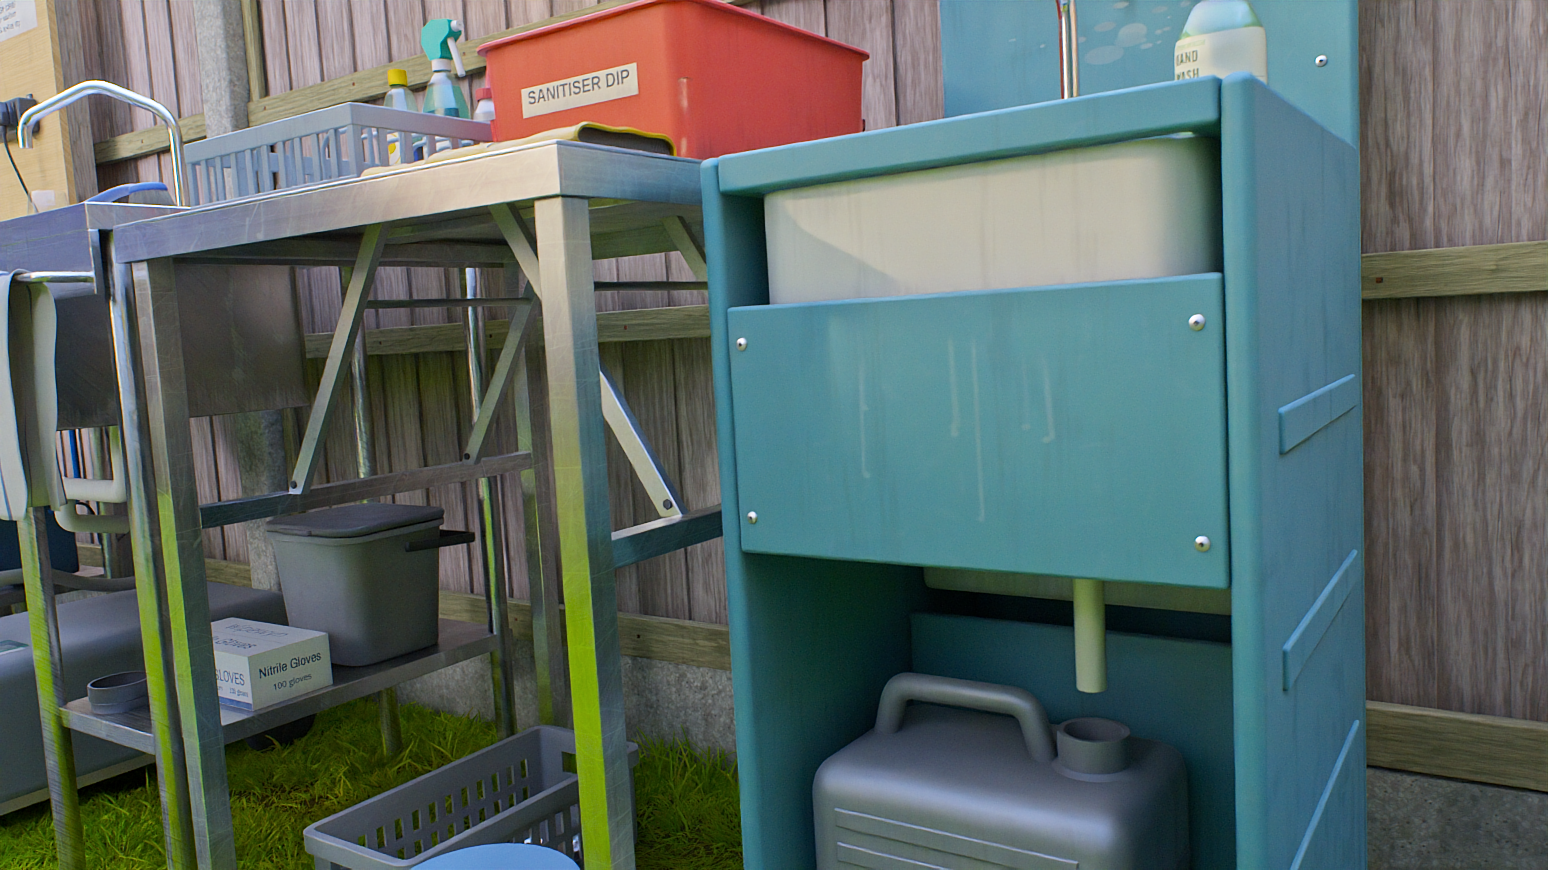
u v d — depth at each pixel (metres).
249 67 2.242
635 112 1.047
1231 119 0.682
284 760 1.962
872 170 0.822
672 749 1.759
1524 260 1.098
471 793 1.547
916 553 0.835
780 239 0.891
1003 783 0.902
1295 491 0.793
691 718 1.767
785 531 0.899
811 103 1.179
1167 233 0.729
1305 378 0.825
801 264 0.881
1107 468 0.747
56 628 1.484
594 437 0.885
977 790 0.899
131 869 1.549
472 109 1.936
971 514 0.806
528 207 1.224
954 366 0.801
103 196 1.385
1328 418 0.887
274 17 2.212
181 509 1.230
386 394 2.151
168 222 1.144
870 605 1.106
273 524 1.630
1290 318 0.775
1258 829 0.719
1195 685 1.014
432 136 1.162
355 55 2.095
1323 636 0.896
